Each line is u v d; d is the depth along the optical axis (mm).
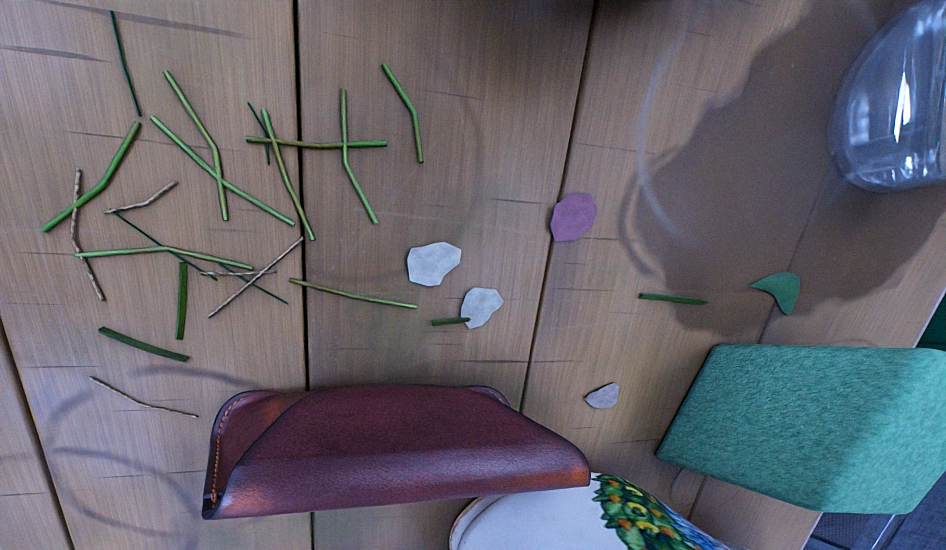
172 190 135
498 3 135
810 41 162
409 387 146
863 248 208
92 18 115
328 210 147
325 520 199
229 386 164
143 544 182
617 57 149
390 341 171
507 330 181
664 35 149
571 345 192
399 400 136
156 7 117
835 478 155
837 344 231
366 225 152
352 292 160
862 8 162
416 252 158
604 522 157
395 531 212
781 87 167
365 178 146
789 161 180
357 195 147
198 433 168
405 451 114
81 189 129
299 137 149
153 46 120
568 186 163
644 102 157
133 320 147
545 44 142
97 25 116
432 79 139
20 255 132
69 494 166
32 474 160
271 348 162
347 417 125
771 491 174
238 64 126
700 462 204
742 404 190
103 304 143
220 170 134
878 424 147
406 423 126
